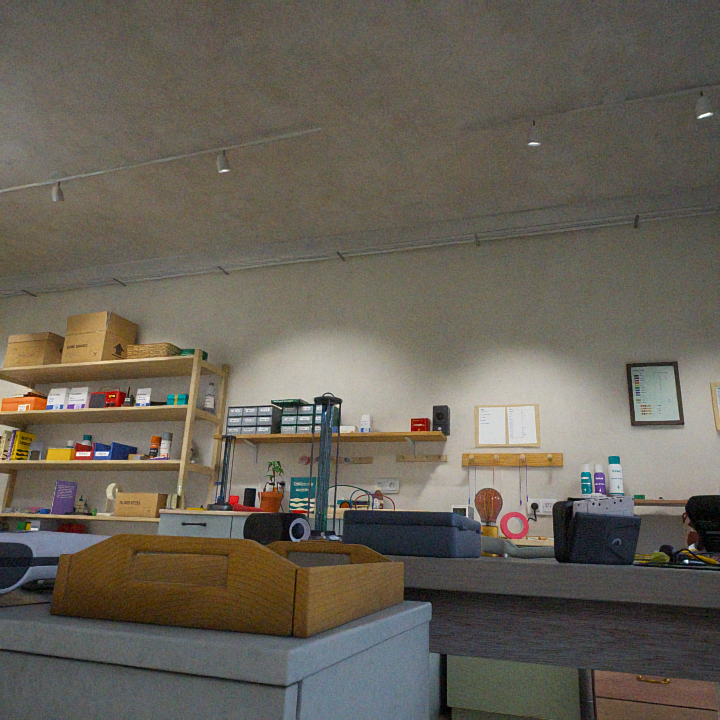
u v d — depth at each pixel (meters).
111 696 0.395
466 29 2.410
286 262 4.165
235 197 3.670
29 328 4.870
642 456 3.146
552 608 0.748
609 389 3.294
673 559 0.909
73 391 4.244
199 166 3.380
